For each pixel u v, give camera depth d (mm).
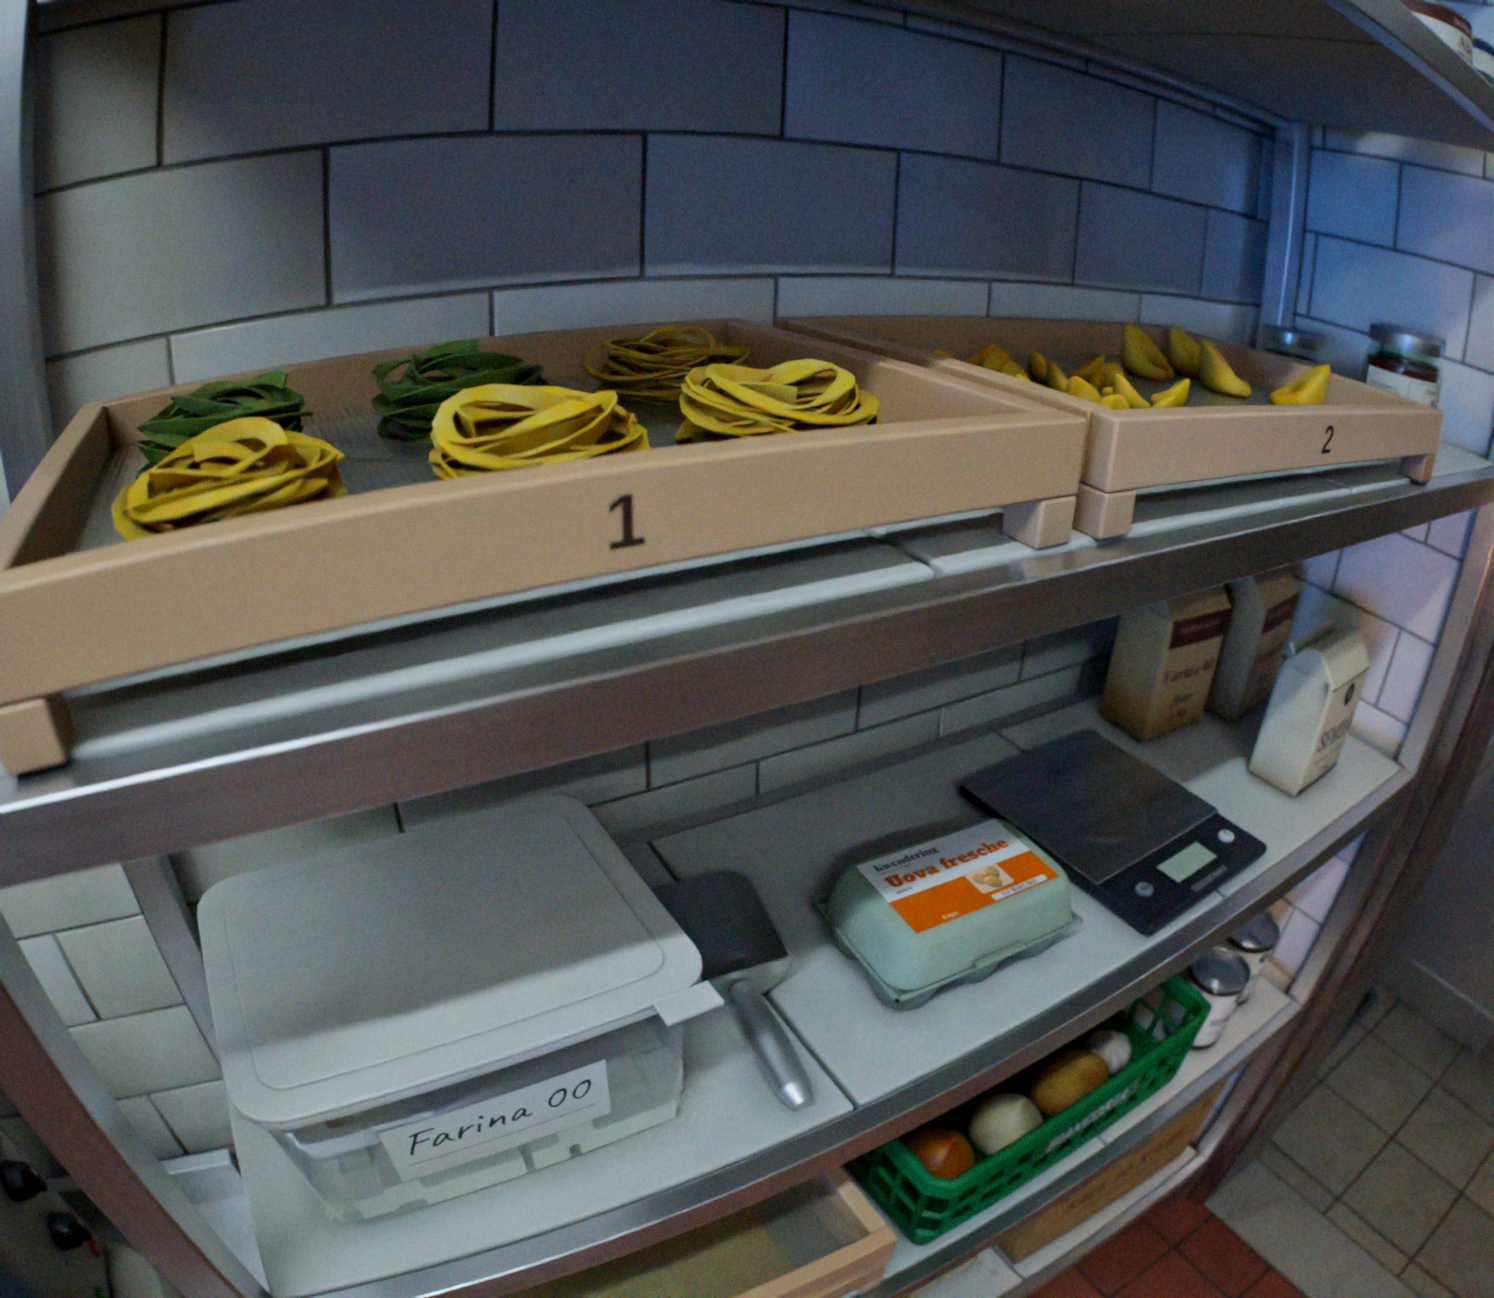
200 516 264
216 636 227
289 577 232
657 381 455
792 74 564
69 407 427
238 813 236
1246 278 884
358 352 510
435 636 294
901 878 598
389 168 471
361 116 448
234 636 230
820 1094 518
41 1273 399
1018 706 958
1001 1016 574
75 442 322
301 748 239
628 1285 667
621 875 505
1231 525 438
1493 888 1373
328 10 406
